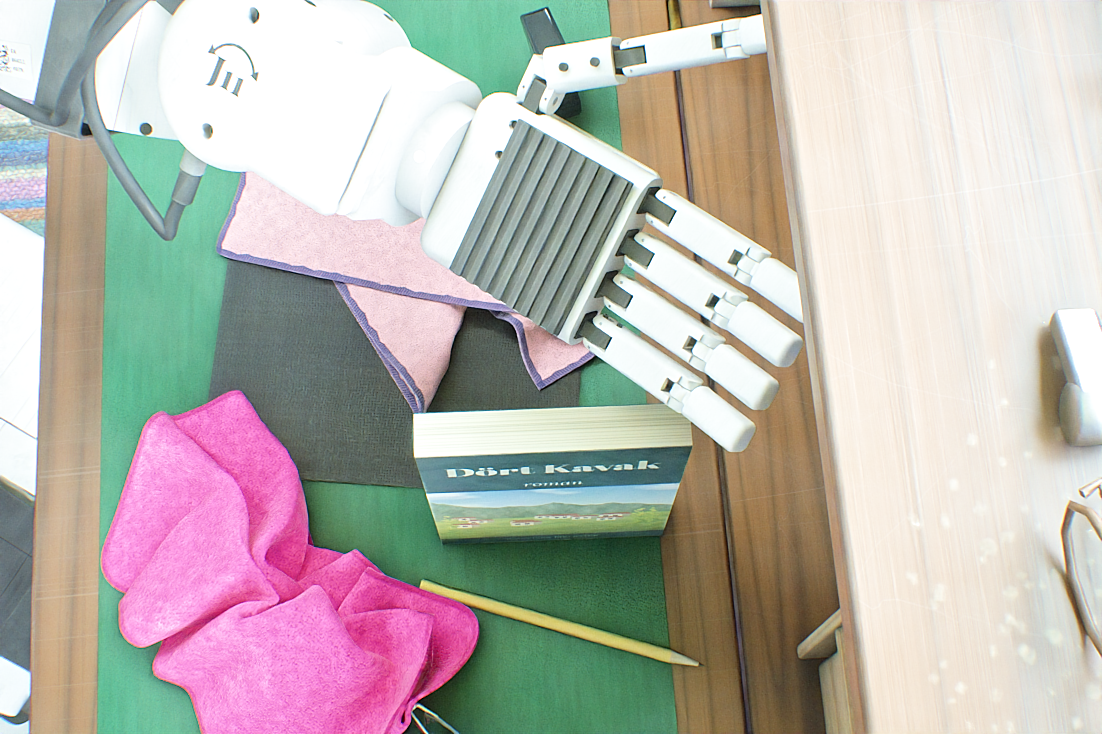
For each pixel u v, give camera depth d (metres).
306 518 0.865
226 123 0.653
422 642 0.837
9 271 1.331
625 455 0.709
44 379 0.917
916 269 0.486
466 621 0.863
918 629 0.450
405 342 0.910
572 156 0.633
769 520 0.888
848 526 0.460
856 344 0.478
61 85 0.703
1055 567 0.456
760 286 0.605
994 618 0.451
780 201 0.952
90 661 0.863
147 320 0.927
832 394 0.473
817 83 0.508
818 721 0.851
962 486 0.464
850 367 0.476
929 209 0.493
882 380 0.475
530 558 0.880
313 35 0.633
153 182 0.957
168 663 0.841
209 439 0.898
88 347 0.923
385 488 0.893
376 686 0.847
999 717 0.442
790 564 0.880
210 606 0.833
